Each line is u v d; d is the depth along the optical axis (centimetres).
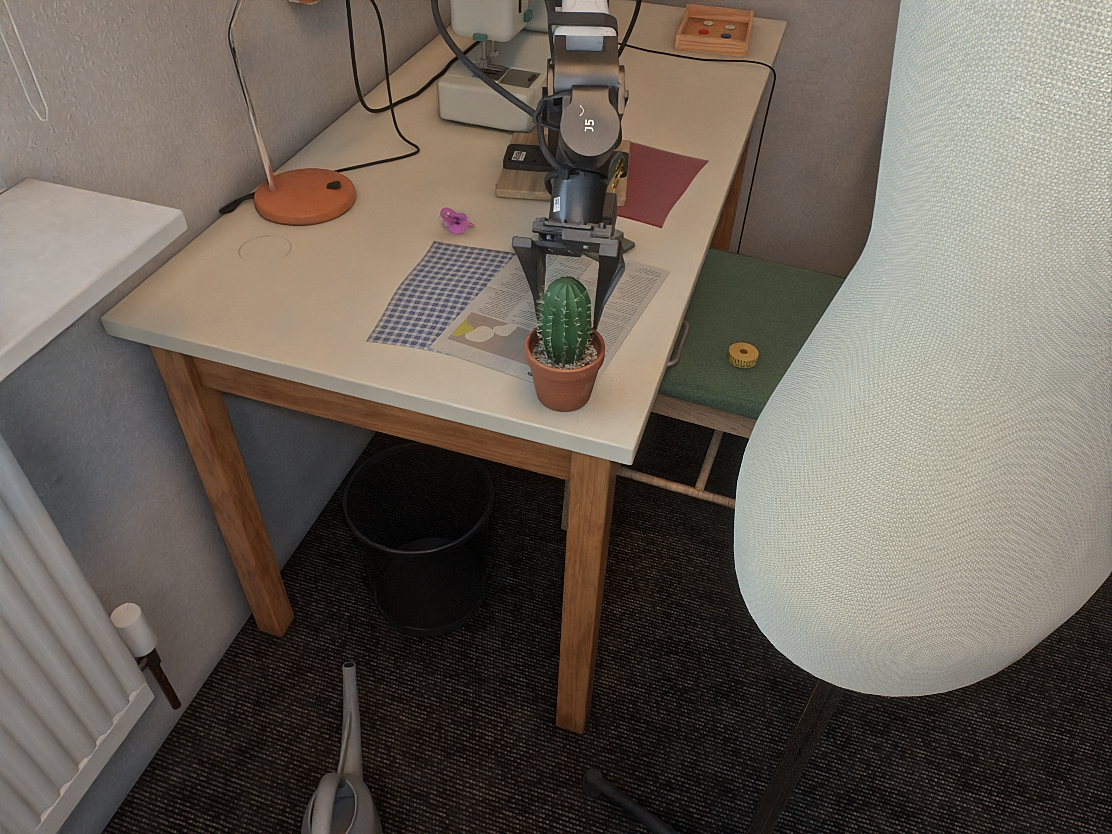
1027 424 42.7
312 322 108.5
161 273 115.5
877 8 188.4
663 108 158.1
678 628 163.7
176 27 109.7
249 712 149.2
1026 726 151.0
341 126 149.2
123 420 117.2
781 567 52.4
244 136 128.1
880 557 47.8
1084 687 156.8
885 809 139.8
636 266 119.5
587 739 147.2
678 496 188.2
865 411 46.6
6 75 88.4
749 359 144.0
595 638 130.7
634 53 177.4
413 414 108.2
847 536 48.5
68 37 94.5
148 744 140.9
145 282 113.9
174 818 135.9
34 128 93.1
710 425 149.1
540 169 135.8
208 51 116.4
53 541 96.1
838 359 48.9
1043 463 43.9
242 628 161.3
